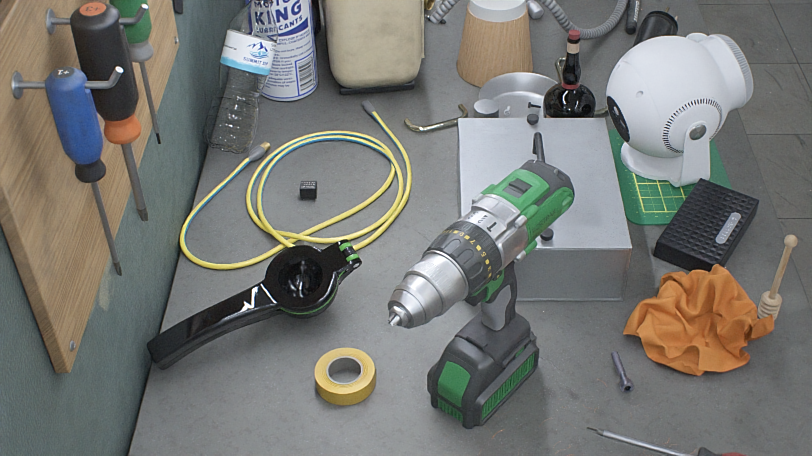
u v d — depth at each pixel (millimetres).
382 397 1007
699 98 1144
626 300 1098
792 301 1094
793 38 3049
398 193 1224
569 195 912
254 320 1049
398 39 1312
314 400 1005
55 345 765
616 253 1052
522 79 1369
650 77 1151
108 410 919
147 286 1045
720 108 1163
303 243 1171
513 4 1340
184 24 1201
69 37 784
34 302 735
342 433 975
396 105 1366
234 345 1059
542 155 1105
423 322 822
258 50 1233
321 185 1246
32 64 711
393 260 1148
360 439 970
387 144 1304
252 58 1233
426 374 1027
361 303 1100
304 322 1081
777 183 2560
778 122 2746
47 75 739
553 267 1066
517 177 895
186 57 1211
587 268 1066
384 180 1251
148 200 1048
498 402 989
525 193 879
